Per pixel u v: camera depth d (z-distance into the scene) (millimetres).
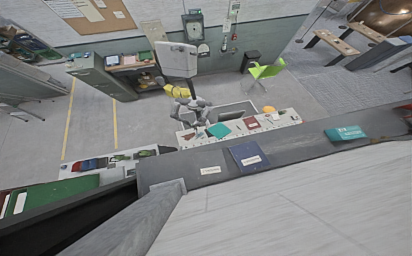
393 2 3112
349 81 2749
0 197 439
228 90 2655
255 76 2166
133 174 1092
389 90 2632
